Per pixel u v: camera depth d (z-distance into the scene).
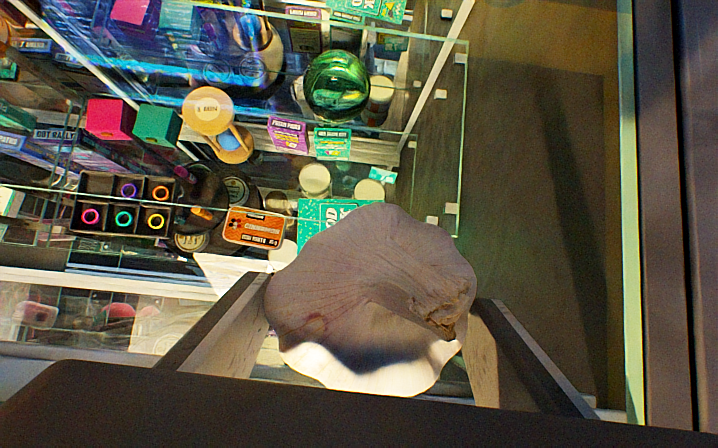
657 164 0.145
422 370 0.087
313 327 0.086
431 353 0.087
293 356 0.089
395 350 0.084
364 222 0.094
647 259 0.138
